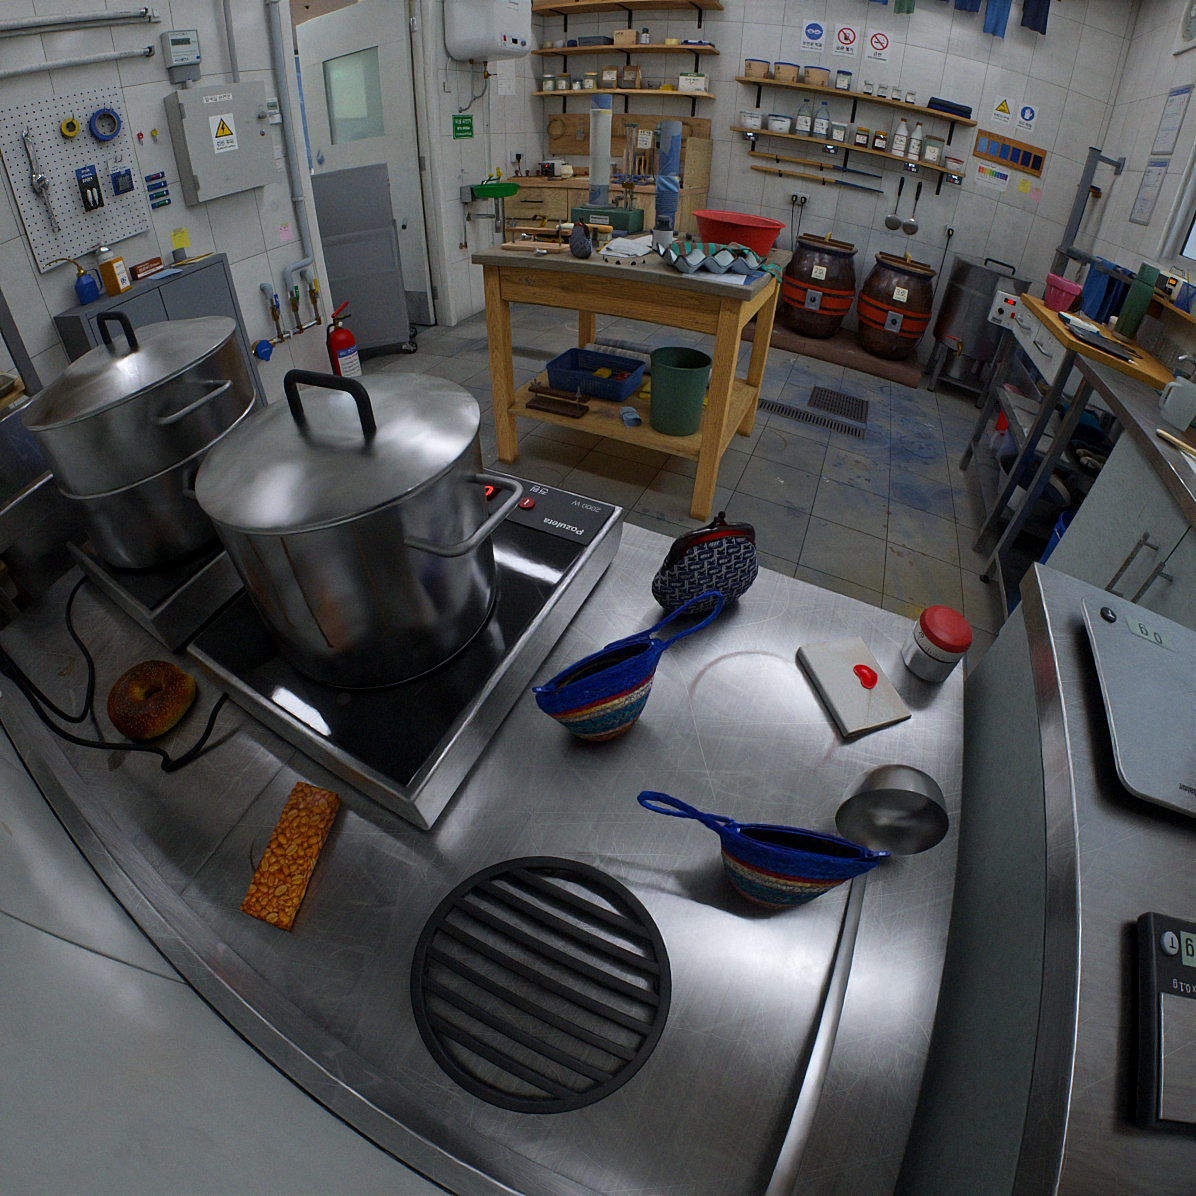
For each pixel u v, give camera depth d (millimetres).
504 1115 265
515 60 2667
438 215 2809
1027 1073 201
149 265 1412
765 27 2277
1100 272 1602
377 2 1916
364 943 339
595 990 328
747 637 560
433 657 427
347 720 398
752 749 468
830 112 2495
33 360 1217
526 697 502
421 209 2794
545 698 411
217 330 490
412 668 420
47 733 408
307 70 2295
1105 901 235
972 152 2269
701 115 2821
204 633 450
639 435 1805
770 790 440
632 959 330
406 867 384
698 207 3097
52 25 723
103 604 559
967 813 440
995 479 1926
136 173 1249
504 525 569
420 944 329
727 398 1546
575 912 368
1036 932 265
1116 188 1727
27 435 798
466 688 425
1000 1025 249
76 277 1245
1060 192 2143
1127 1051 171
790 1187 215
